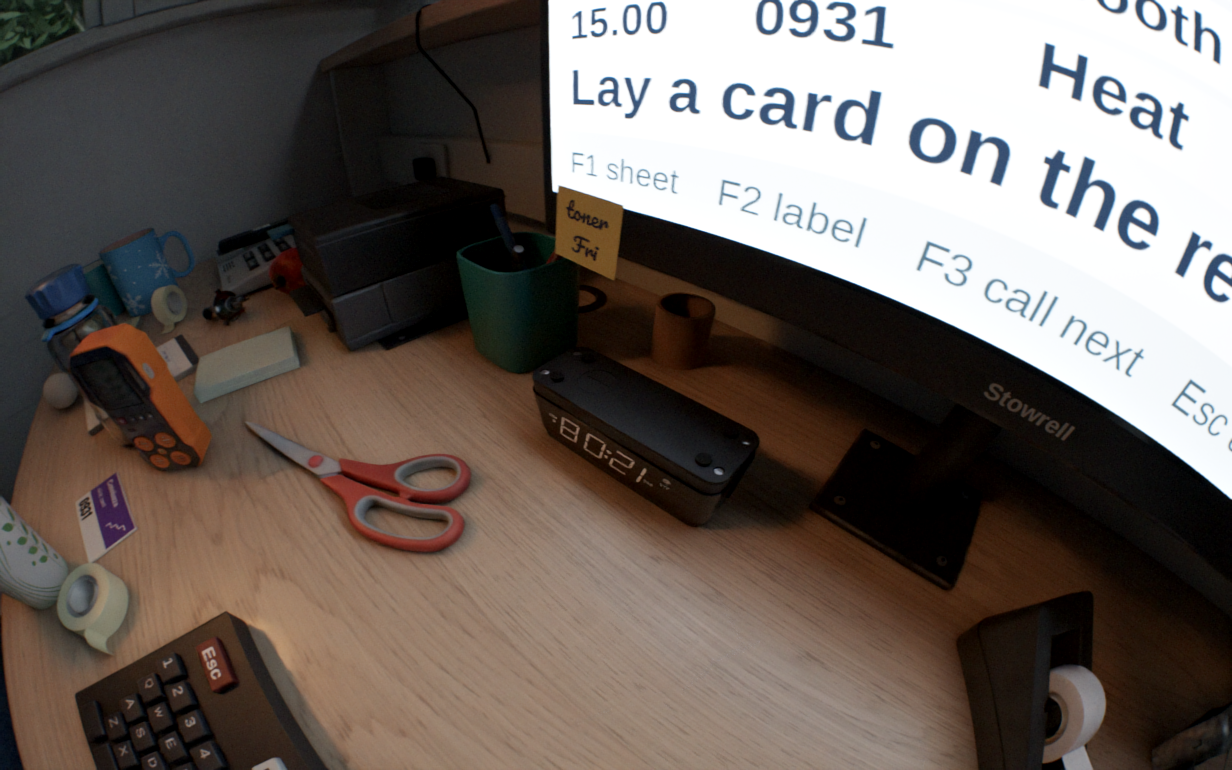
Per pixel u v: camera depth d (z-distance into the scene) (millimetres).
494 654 180
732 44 129
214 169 585
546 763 134
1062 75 56
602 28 161
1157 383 67
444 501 252
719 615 195
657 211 201
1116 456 85
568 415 256
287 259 448
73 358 176
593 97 189
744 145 152
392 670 168
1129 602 129
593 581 214
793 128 134
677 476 214
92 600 144
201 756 94
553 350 364
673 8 134
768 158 148
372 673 165
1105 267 73
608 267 245
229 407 321
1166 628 94
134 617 159
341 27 576
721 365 370
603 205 224
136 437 227
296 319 442
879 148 115
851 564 211
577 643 185
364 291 361
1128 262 66
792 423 310
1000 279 105
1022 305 102
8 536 120
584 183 225
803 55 114
